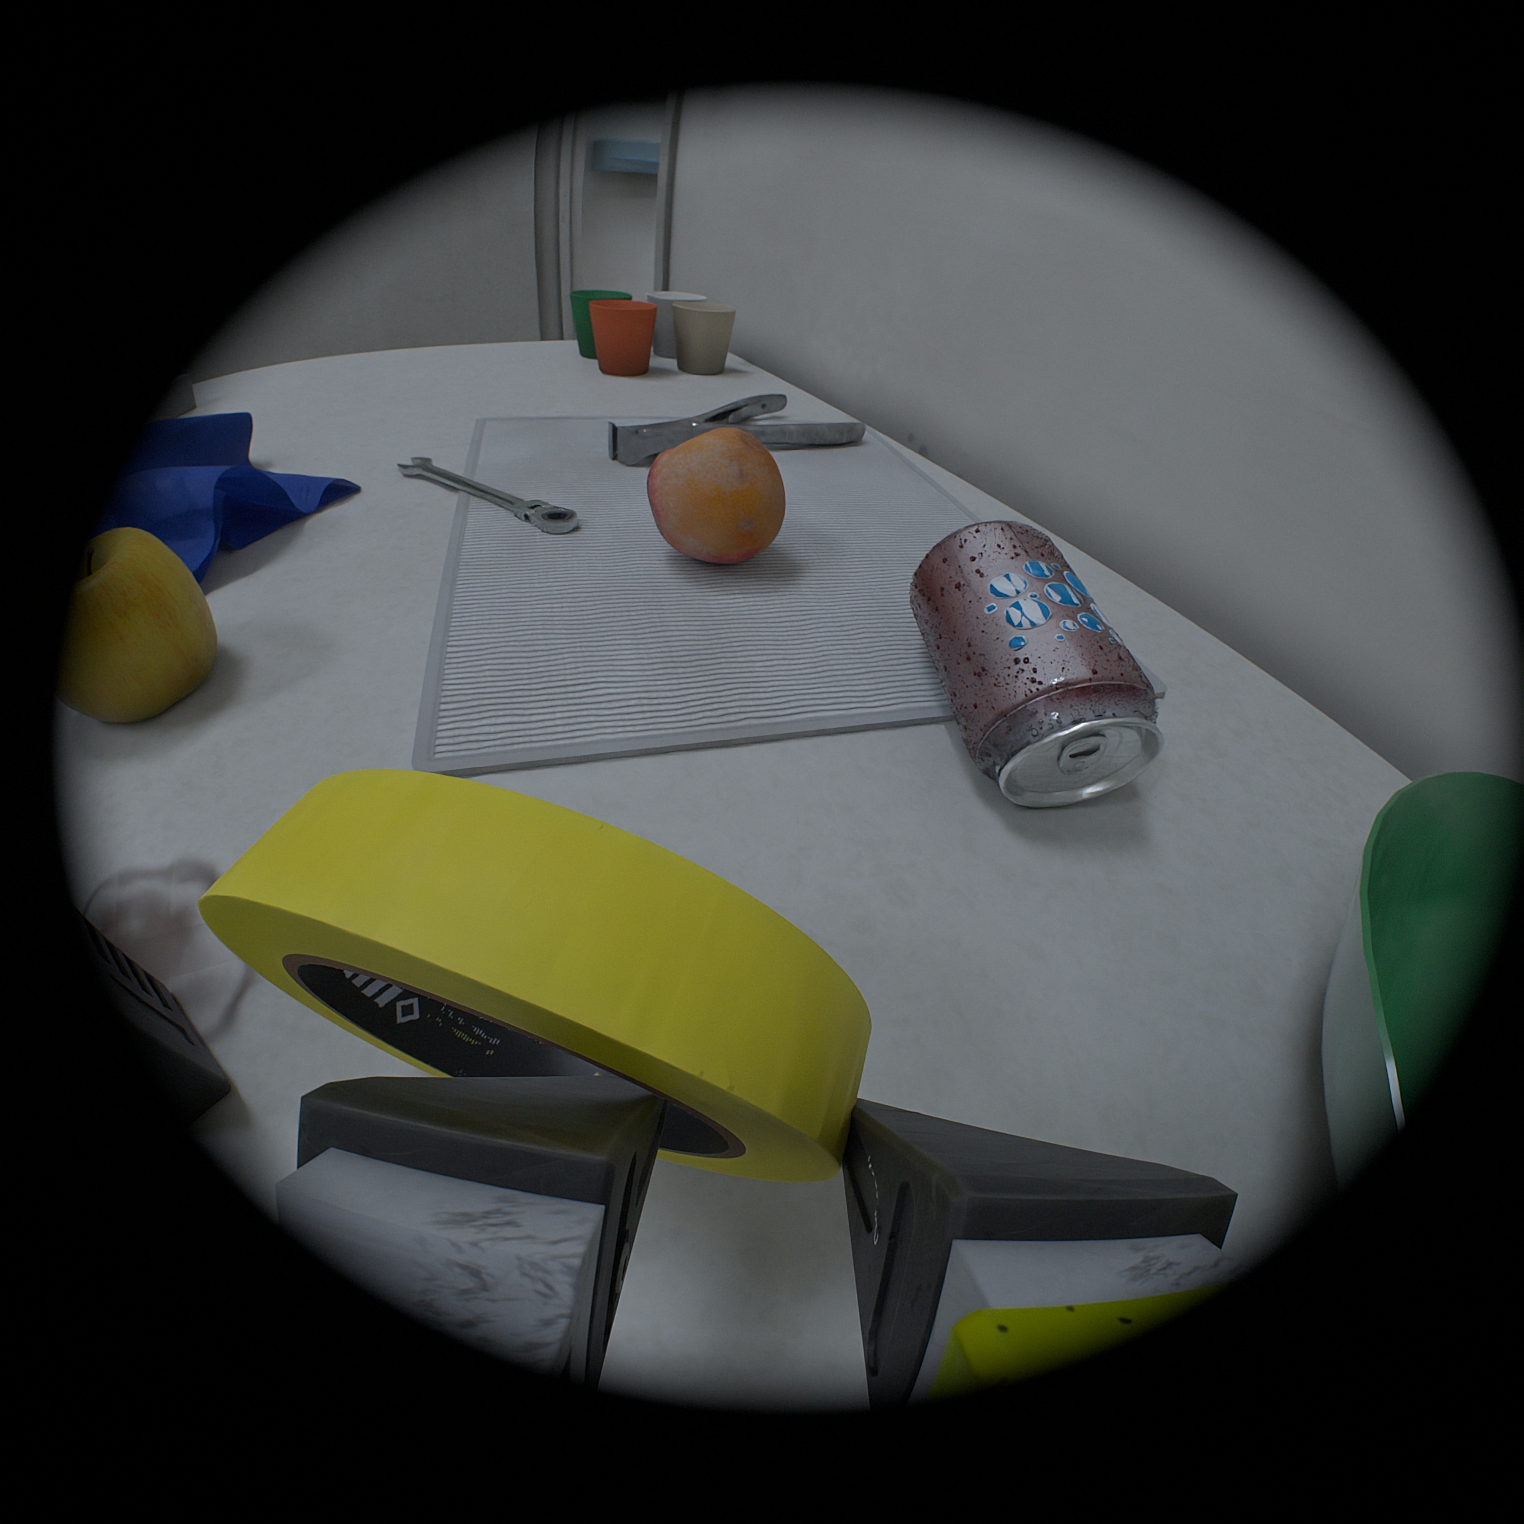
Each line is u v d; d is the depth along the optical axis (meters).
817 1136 0.076
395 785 0.077
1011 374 0.446
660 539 0.346
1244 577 0.352
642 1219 0.128
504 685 0.243
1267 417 0.310
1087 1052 0.168
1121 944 0.196
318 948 0.072
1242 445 0.327
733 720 0.245
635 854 0.075
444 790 0.076
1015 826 0.228
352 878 0.066
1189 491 0.364
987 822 0.228
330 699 0.231
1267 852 0.234
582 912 0.068
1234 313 0.301
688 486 0.283
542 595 0.292
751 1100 0.068
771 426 0.464
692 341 0.614
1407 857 0.170
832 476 0.449
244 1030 0.141
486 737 0.222
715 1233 0.128
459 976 0.060
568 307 1.572
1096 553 0.436
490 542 0.323
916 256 0.479
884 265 0.512
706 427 0.444
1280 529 0.325
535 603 0.286
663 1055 0.063
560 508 0.345
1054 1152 0.063
